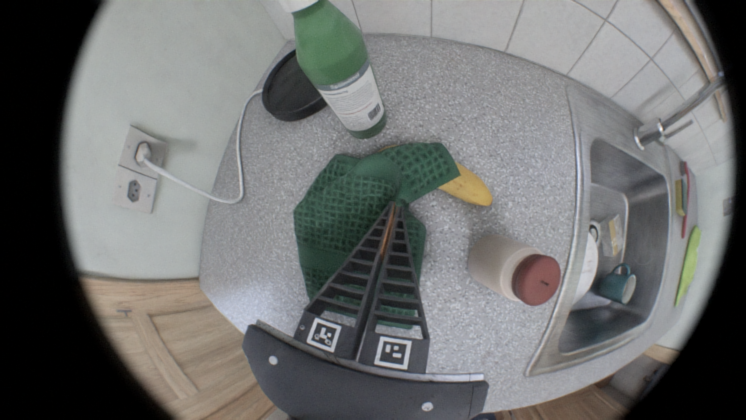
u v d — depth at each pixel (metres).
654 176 0.184
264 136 0.283
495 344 0.157
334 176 0.230
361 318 0.094
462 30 0.269
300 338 0.076
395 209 0.180
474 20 0.242
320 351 0.075
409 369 0.065
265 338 0.068
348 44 0.123
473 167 0.230
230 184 0.266
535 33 0.214
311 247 0.210
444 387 0.053
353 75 0.147
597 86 0.230
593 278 0.258
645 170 0.194
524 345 0.148
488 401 0.117
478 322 0.172
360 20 0.297
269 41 0.324
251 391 0.313
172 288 0.141
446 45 0.296
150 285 0.091
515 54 0.273
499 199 0.215
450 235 0.210
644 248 0.187
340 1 0.257
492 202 0.215
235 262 0.223
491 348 0.156
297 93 0.280
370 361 0.070
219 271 0.220
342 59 0.127
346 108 0.182
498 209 0.212
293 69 0.301
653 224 0.178
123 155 0.074
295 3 0.081
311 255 0.207
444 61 0.285
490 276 0.137
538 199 0.207
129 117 0.078
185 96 0.180
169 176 0.127
